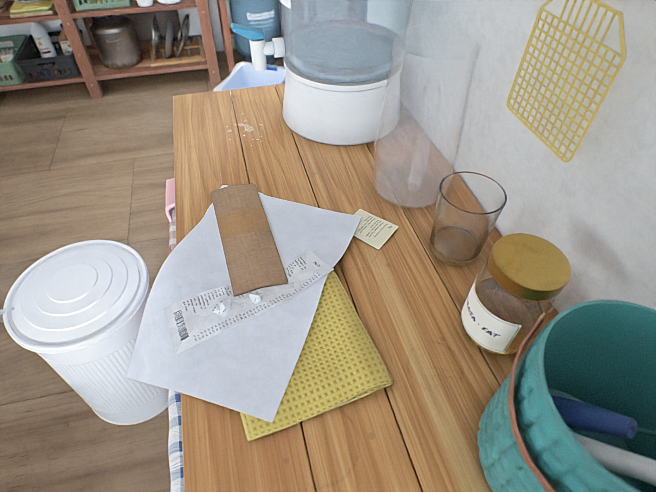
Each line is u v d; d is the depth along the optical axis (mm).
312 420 396
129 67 2482
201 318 464
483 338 429
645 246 365
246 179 636
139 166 2055
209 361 429
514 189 529
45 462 1149
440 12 622
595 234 417
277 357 428
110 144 2179
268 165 661
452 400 411
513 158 520
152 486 1117
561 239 464
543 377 269
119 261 1028
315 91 652
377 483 361
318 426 393
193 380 418
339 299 471
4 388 1289
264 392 405
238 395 403
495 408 348
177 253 534
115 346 972
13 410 1244
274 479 361
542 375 269
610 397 377
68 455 1164
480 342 435
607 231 402
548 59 435
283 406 398
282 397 404
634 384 351
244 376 416
